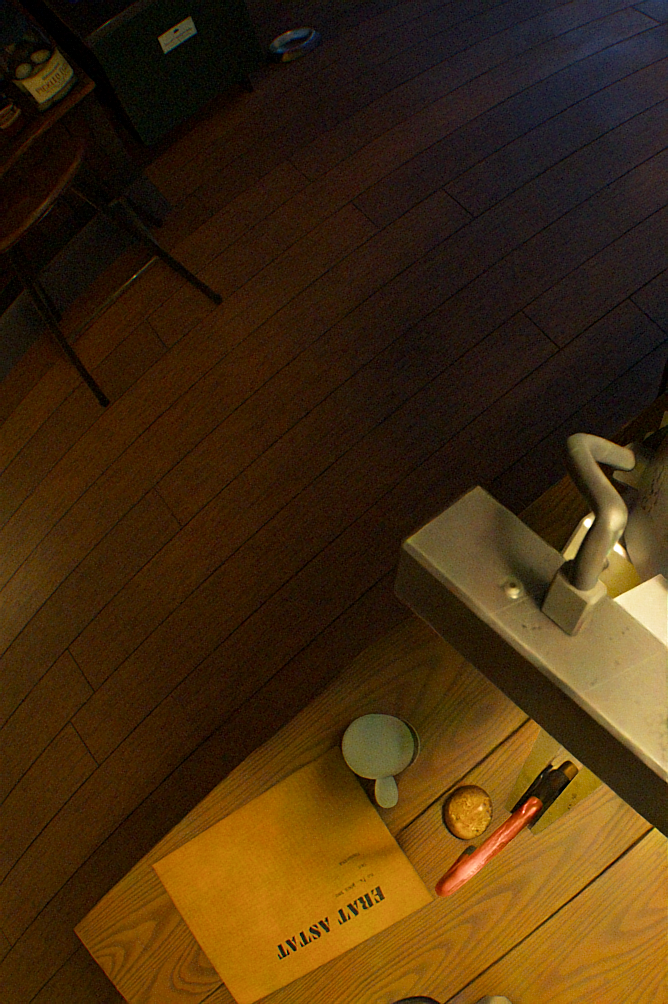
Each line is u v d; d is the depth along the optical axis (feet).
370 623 5.942
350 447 6.093
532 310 6.223
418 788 2.579
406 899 2.527
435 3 6.700
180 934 2.514
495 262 6.273
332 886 2.530
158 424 6.121
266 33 6.706
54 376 6.187
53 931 5.635
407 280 6.255
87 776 5.796
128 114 5.333
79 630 5.928
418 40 6.608
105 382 6.171
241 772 2.581
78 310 6.263
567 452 0.687
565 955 2.520
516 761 2.590
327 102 6.506
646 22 6.645
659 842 2.563
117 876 5.708
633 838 2.564
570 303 6.230
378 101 6.497
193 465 6.079
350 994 2.500
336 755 2.578
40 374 6.193
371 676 2.619
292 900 2.523
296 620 5.943
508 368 6.166
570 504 2.683
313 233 6.315
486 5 6.683
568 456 0.679
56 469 6.084
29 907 5.654
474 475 6.068
